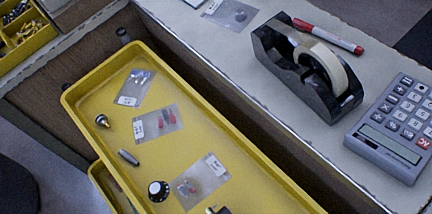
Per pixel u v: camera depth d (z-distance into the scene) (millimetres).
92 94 844
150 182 692
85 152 1059
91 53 872
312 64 540
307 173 653
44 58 787
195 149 708
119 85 841
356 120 543
